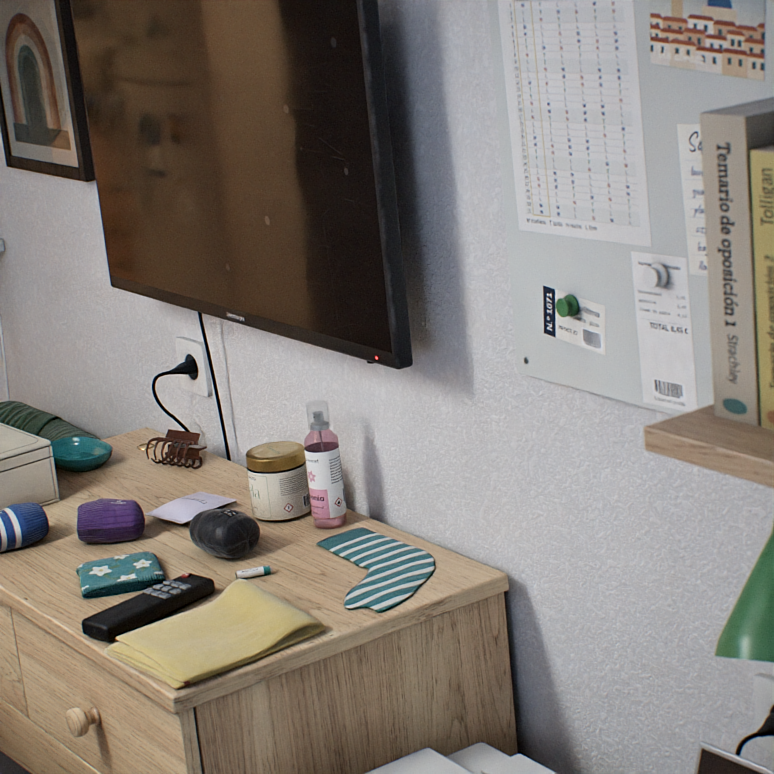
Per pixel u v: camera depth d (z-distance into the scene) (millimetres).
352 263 2168
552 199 1964
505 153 2012
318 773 2092
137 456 2759
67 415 3209
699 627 1955
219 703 1998
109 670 2072
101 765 2197
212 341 2701
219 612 2108
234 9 2248
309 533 2376
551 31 1900
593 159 1895
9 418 3131
